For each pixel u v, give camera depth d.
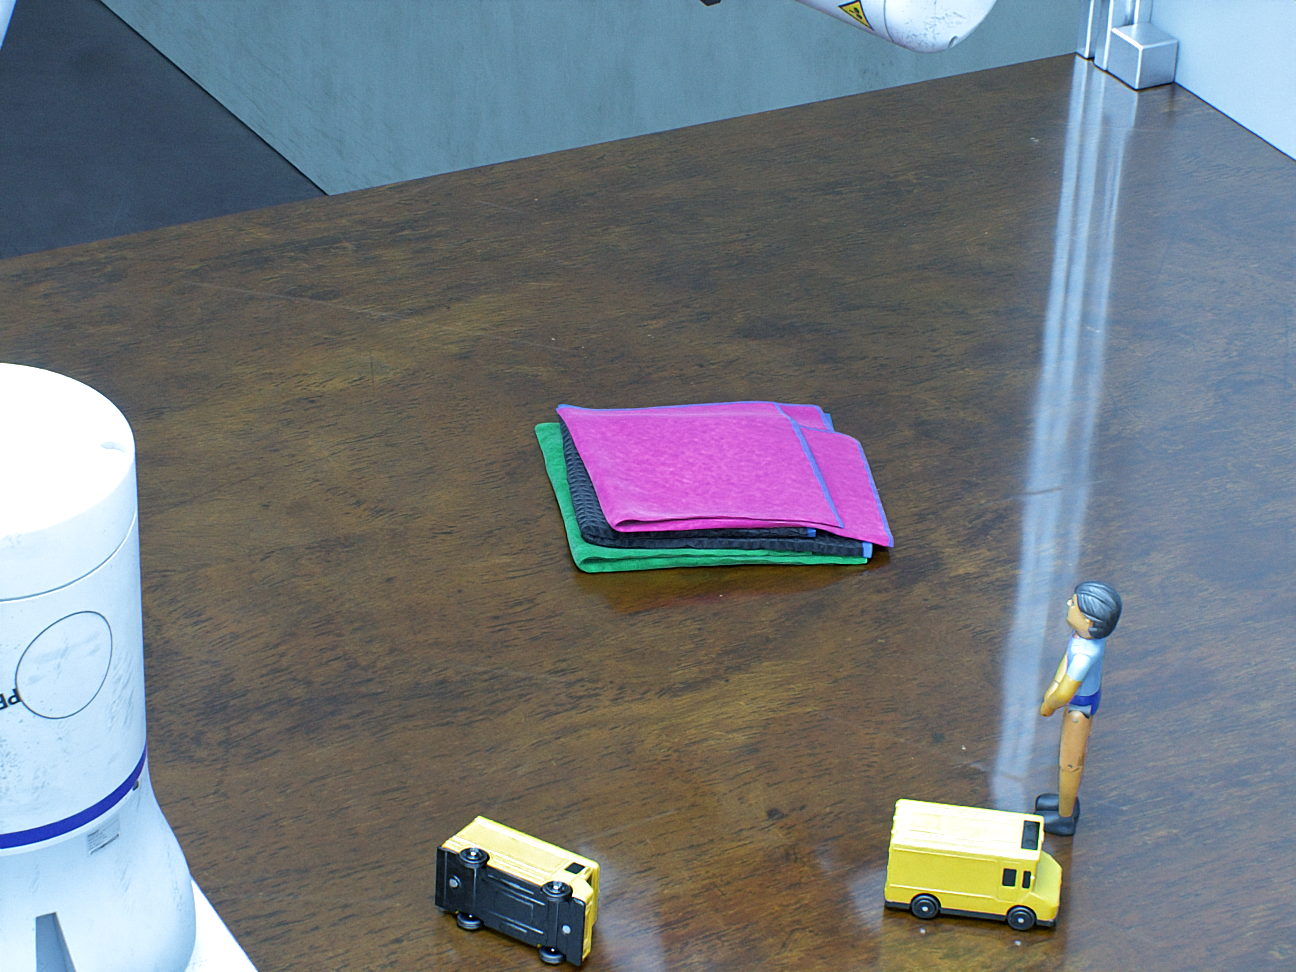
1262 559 2.170
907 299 2.445
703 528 2.131
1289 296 2.471
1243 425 2.312
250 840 1.889
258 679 2.019
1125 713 2.022
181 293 2.414
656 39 3.526
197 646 2.046
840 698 2.024
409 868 1.873
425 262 2.466
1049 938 1.841
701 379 2.338
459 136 3.943
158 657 2.034
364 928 1.828
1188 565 2.161
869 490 2.211
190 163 4.356
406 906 1.845
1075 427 2.302
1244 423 2.314
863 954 1.825
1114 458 2.269
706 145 2.644
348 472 2.219
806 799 1.939
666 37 3.508
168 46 4.591
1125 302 2.454
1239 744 1.999
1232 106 2.717
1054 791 1.954
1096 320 2.429
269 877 1.862
